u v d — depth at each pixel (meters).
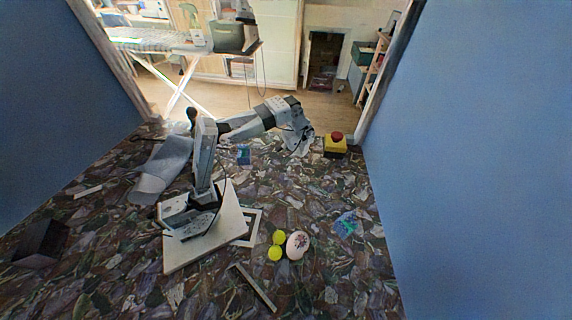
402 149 0.387
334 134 0.564
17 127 0.387
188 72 1.357
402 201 0.366
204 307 0.316
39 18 0.401
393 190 0.404
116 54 0.538
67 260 0.358
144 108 0.651
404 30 0.399
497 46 0.216
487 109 0.219
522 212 0.175
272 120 0.303
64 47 0.445
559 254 0.149
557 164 0.155
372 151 0.543
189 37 1.285
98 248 0.375
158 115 0.684
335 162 0.583
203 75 2.748
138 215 0.428
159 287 0.333
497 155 0.202
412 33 0.401
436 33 0.324
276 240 0.378
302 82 2.924
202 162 0.286
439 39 0.314
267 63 2.475
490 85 0.219
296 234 0.370
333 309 0.321
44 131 0.427
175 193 0.475
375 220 0.446
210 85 2.695
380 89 0.503
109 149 0.576
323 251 0.389
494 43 0.220
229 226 0.404
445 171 0.269
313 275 0.357
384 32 1.773
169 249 0.365
